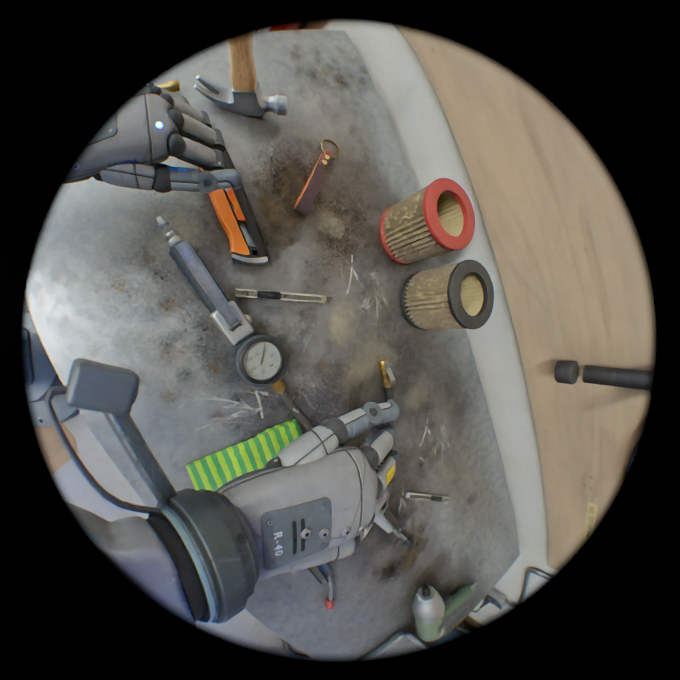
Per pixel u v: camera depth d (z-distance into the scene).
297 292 0.391
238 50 0.237
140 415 0.305
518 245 0.396
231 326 0.316
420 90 0.405
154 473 0.113
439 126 0.416
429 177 0.482
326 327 0.413
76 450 0.916
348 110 0.418
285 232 0.379
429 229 0.363
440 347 0.524
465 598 0.562
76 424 0.923
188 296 0.327
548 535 0.610
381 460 0.189
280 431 0.378
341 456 0.168
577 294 0.355
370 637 0.481
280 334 0.381
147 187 0.191
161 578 0.087
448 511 0.558
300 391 0.397
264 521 0.131
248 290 0.353
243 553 0.110
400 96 0.439
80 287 0.272
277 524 0.133
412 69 0.393
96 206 0.274
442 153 0.438
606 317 0.333
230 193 0.326
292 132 0.377
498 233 0.413
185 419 0.329
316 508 0.145
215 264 0.340
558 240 0.345
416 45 0.344
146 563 0.086
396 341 0.475
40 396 0.756
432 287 0.413
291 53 0.368
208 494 0.127
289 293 0.380
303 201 0.363
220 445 0.349
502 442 0.647
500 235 0.412
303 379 0.399
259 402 0.371
